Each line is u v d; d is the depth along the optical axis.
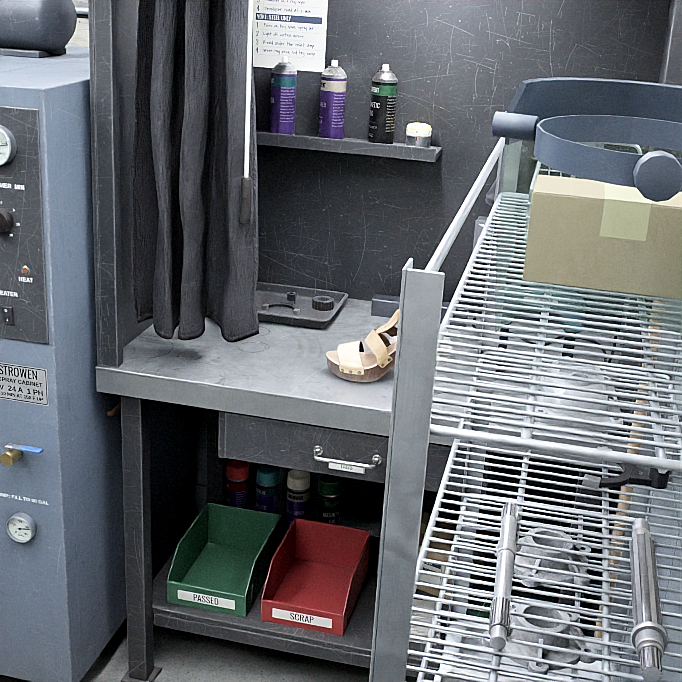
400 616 0.817
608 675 0.909
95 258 2.181
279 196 2.754
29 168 1.975
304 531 2.773
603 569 1.070
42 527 2.268
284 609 2.512
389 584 0.809
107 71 2.035
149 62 2.155
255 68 2.652
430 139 2.552
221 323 2.320
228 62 2.027
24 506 2.260
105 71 2.036
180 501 3.002
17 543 2.301
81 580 2.384
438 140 2.607
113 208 2.133
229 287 2.230
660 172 0.707
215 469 3.000
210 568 2.738
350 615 2.580
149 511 2.455
